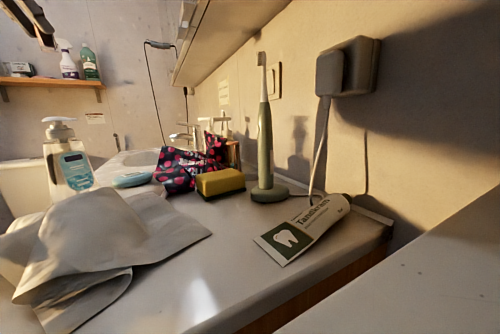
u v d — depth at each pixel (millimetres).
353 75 229
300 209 306
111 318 145
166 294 163
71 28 1186
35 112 1185
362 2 249
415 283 66
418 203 226
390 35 227
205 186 343
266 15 405
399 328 53
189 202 349
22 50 1110
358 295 63
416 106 214
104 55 1285
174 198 371
